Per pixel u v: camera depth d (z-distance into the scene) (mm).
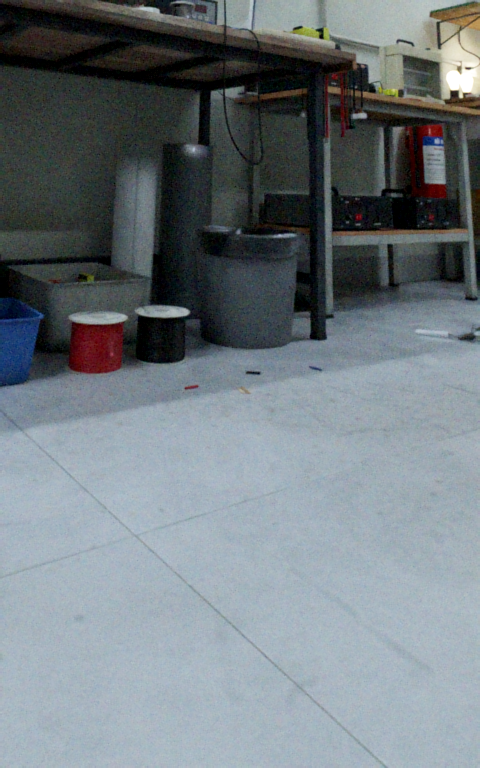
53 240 1929
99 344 1303
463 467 915
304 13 2715
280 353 1509
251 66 1925
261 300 1558
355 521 755
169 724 463
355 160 2736
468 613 597
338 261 2575
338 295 2364
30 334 1230
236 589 620
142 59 1872
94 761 431
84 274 1786
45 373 1290
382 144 2853
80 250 1972
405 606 604
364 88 2215
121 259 1823
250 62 1703
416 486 851
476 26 3317
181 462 899
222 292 1575
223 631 561
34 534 704
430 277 2878
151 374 1309
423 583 640
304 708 481
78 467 872
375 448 971
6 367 1202
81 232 1984
